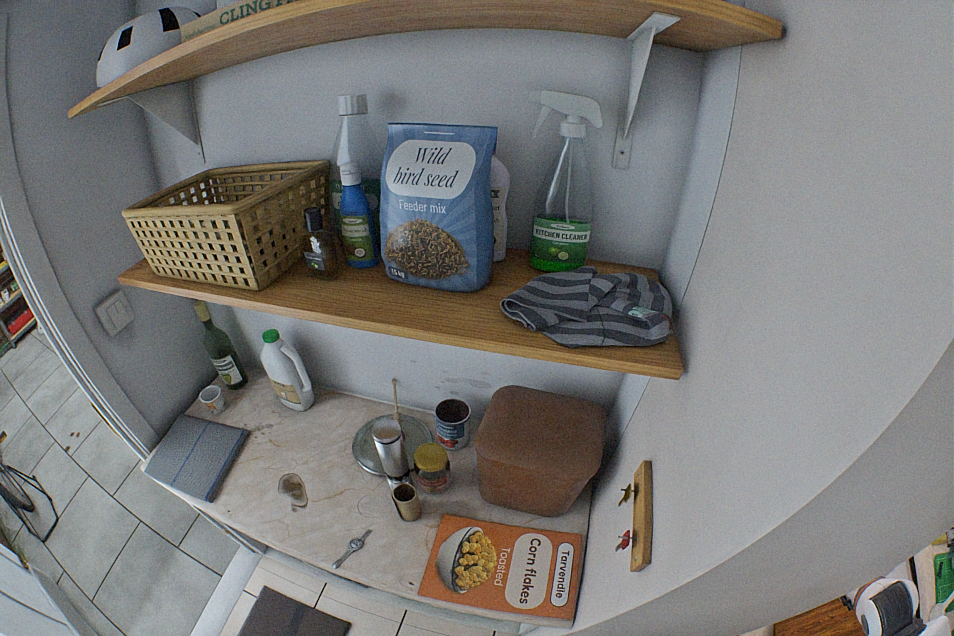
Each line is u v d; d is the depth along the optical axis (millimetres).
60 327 507
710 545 232
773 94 214
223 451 793
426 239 473
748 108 265
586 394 792
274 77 516
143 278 564
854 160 131
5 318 2192
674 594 276
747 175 282
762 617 358
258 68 508
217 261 492
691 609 318
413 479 791
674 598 286
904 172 92
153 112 487
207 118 586
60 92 356
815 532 165
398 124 447
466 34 430
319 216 490
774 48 193
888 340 110
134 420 726
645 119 448
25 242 390
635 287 498
